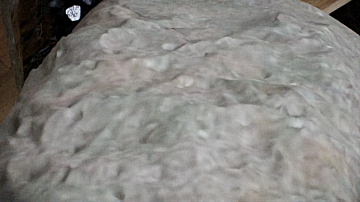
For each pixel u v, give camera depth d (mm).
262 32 177
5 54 356
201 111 136
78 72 157
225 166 127
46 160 134
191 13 189
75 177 126
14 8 270
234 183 123
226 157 128
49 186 127
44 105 148
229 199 121
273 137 134
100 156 129
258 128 136
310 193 125
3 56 356
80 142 136
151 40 171
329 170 129
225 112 137
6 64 359
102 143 134
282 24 180
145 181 123
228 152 129
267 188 124
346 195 128
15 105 160
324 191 125
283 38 174
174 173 123
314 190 125
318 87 156
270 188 124
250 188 123
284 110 139
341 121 146
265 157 130
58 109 143
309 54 168
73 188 125
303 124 136
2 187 134
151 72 156
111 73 154
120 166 126
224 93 147
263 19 186
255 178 125
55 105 146
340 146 137
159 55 161
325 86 158
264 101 142
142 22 177
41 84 164
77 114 142
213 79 154
